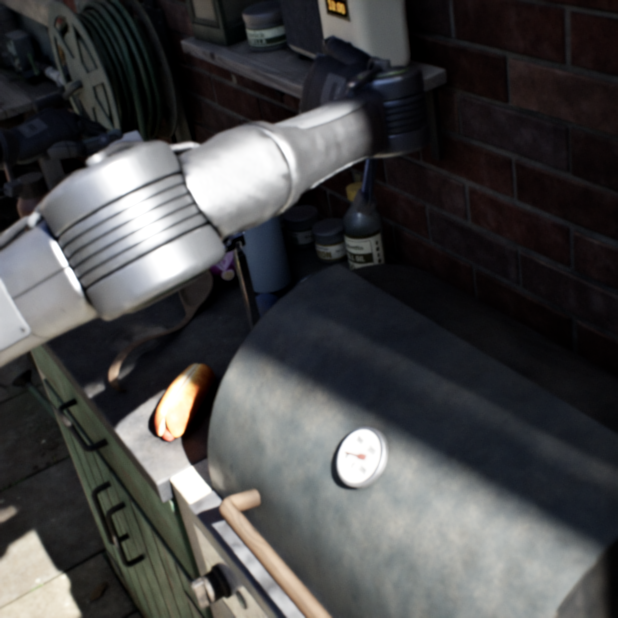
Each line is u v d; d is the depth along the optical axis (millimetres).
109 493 1962
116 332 1769
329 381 1151
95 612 2417
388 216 1777
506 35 1307
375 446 1047
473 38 1368
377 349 1146
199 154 701
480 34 1352
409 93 887
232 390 1270
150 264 652
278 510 1168
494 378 1048
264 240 1701
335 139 798
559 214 1362
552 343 1178
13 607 2482
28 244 708
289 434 1161
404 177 1672
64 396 1953
